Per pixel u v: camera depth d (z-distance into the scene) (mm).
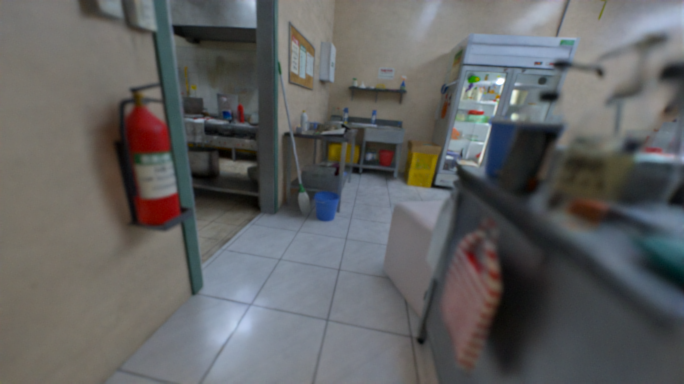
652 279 287
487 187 661
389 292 1437
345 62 3977
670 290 269
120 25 773
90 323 801
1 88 546
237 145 4032
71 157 691
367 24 3754
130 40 810
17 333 627
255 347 1048
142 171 803
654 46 337
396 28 3709
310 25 2695
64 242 701
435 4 3535
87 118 717
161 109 961
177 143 1043
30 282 639
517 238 489
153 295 1042
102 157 772
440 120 3717
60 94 649
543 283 443
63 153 672
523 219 496
